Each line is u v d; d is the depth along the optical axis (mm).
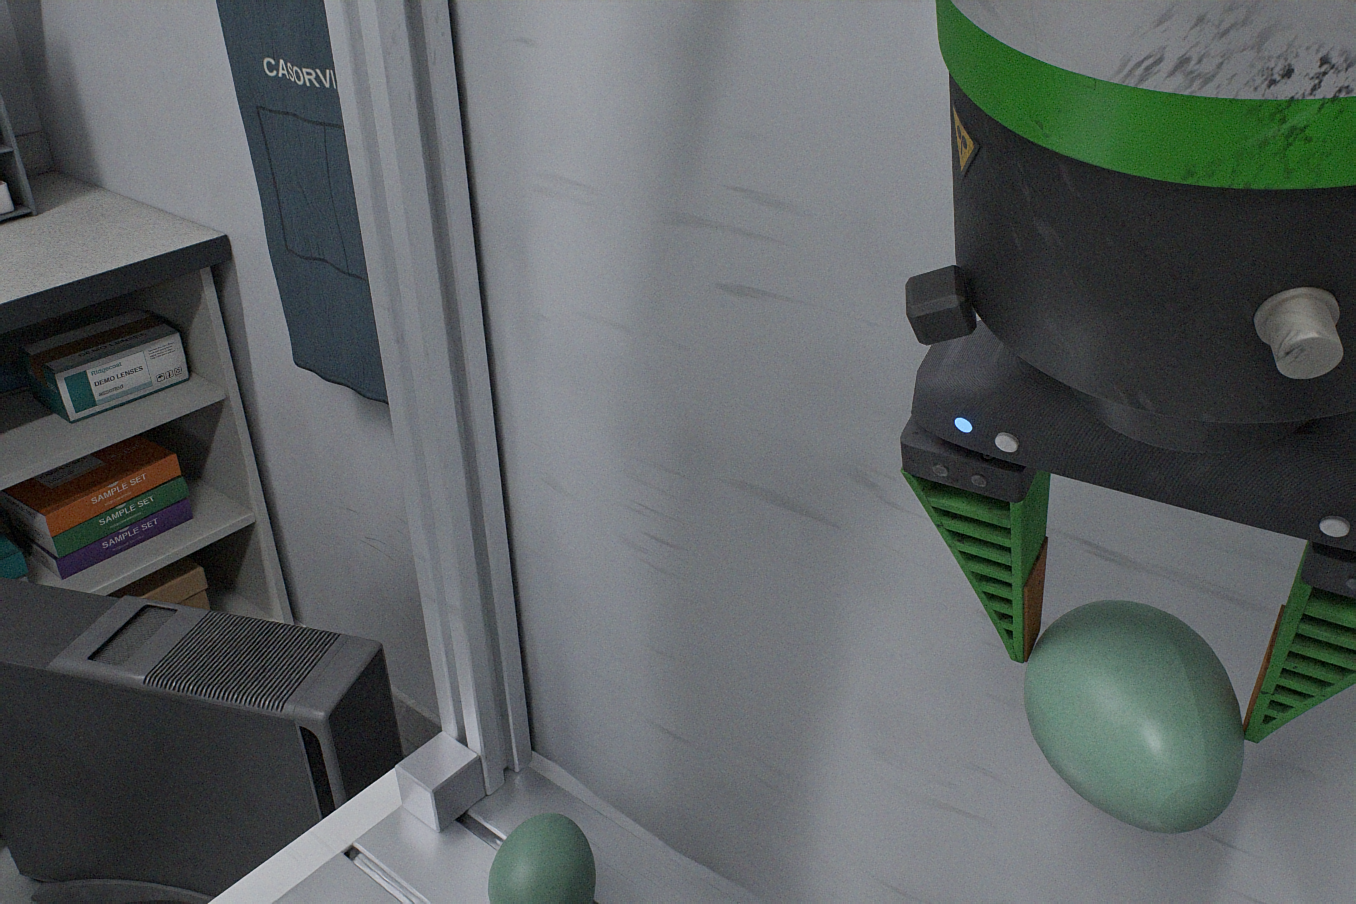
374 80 512
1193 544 396
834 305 457
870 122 413
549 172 527
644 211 496
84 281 1572
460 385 609
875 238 431
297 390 1774
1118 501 411
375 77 511
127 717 1454
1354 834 405
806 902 632
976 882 539
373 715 1472
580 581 644
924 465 303
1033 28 161
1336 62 142
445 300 584
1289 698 306
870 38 400
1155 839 456
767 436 508
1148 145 160
